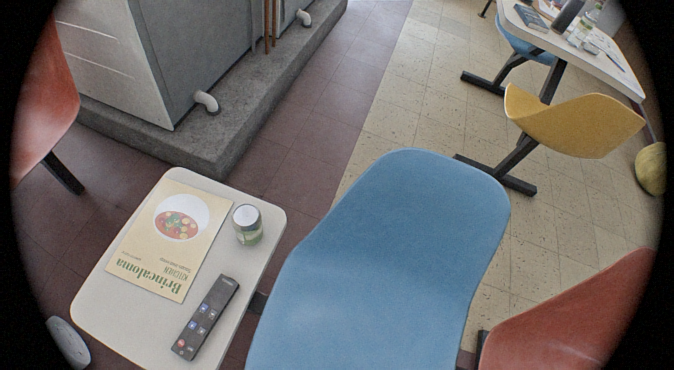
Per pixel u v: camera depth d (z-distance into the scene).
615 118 0.832
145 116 1.126
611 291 0.554
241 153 1.356
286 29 1.690
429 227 0.584
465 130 1.771
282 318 0.627
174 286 0.615
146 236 0.662
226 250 0.687
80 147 1.239
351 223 0.618
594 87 2.543
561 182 1.687
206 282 0.638
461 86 2.029
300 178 1.367
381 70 1.954
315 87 1.740
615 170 1.883
